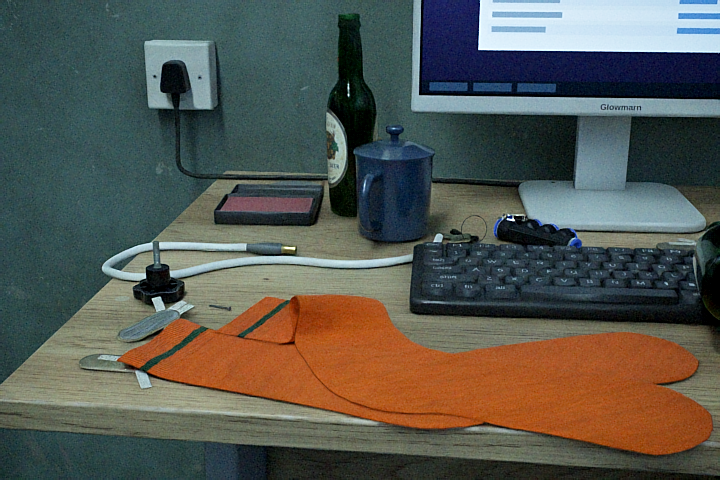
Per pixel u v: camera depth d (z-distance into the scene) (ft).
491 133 3.978
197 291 2.752
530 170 4.008
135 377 2.219
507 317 2.572
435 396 2.096
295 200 3.522
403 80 3.951
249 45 3.983
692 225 3.281
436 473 3.920
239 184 3.816
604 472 3.824
